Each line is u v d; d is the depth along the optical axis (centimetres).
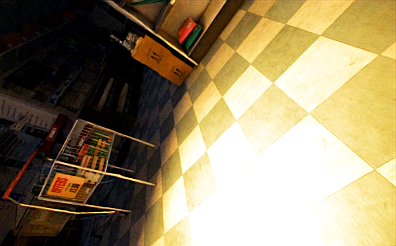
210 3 198.8
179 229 115.4
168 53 190.9
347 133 63.4
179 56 206.2
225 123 120.0
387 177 51.6
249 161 92.4
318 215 60.9
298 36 98.8
